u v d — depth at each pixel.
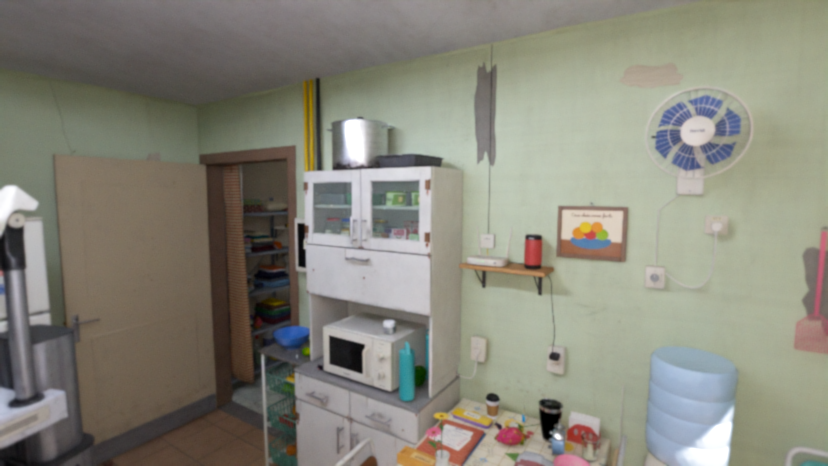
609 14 1.586
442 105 2.068
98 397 2.612
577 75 1.717
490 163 1.953
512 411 1.988
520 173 1.880
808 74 1.324
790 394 1.411
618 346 1.709
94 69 2.271
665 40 1.537
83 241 2.510
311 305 2.251
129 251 2.744
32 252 1.891
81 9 1.533
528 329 1.913
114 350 2.689
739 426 1.498
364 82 2.322
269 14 1.607
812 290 1.358
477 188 1.999
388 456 1.875
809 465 1.311
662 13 1.533
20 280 1.192
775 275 1.413
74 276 2.477
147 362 2.877
